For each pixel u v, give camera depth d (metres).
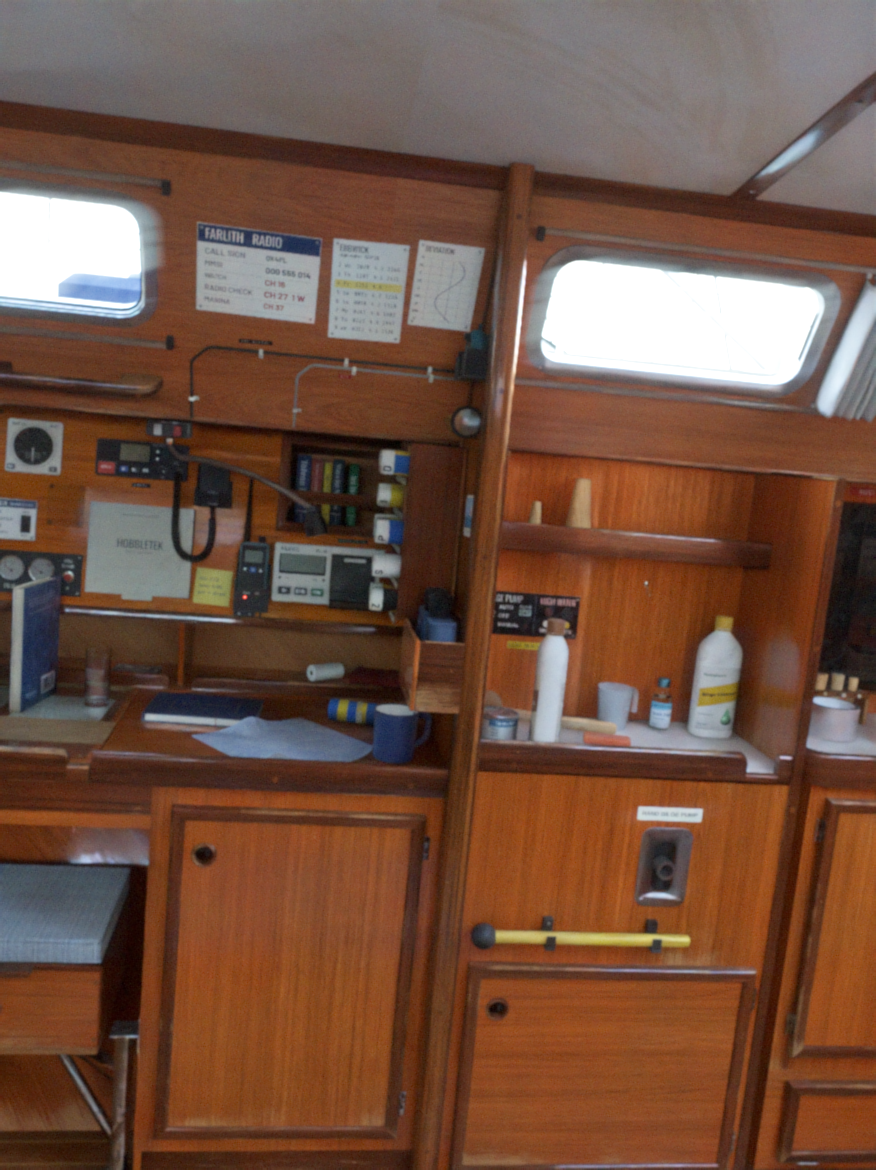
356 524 2.363
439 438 1.927
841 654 2.657
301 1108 1.838
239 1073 1.812
